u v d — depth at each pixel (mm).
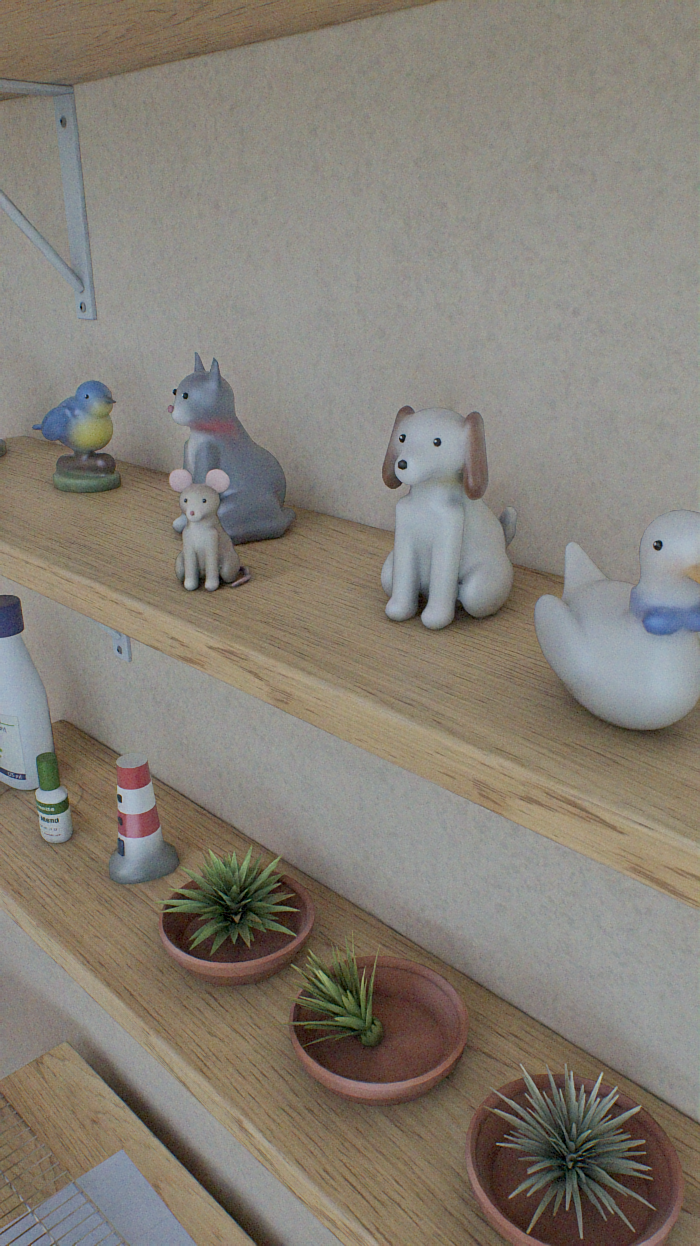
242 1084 502
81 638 828
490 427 459
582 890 495
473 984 568
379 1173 453
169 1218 862
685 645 281
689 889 253
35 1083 1003
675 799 269
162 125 574
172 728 755
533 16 390
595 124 384
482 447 371
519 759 291
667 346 386
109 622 444
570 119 391
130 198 615
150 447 673
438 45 425
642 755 292
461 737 304
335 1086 477
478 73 415
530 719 315
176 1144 972
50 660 884
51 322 725
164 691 749
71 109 629
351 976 524
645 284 386
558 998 528
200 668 398
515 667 353
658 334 388
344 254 497
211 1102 501
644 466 407
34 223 706
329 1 414
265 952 587
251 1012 549
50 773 691
